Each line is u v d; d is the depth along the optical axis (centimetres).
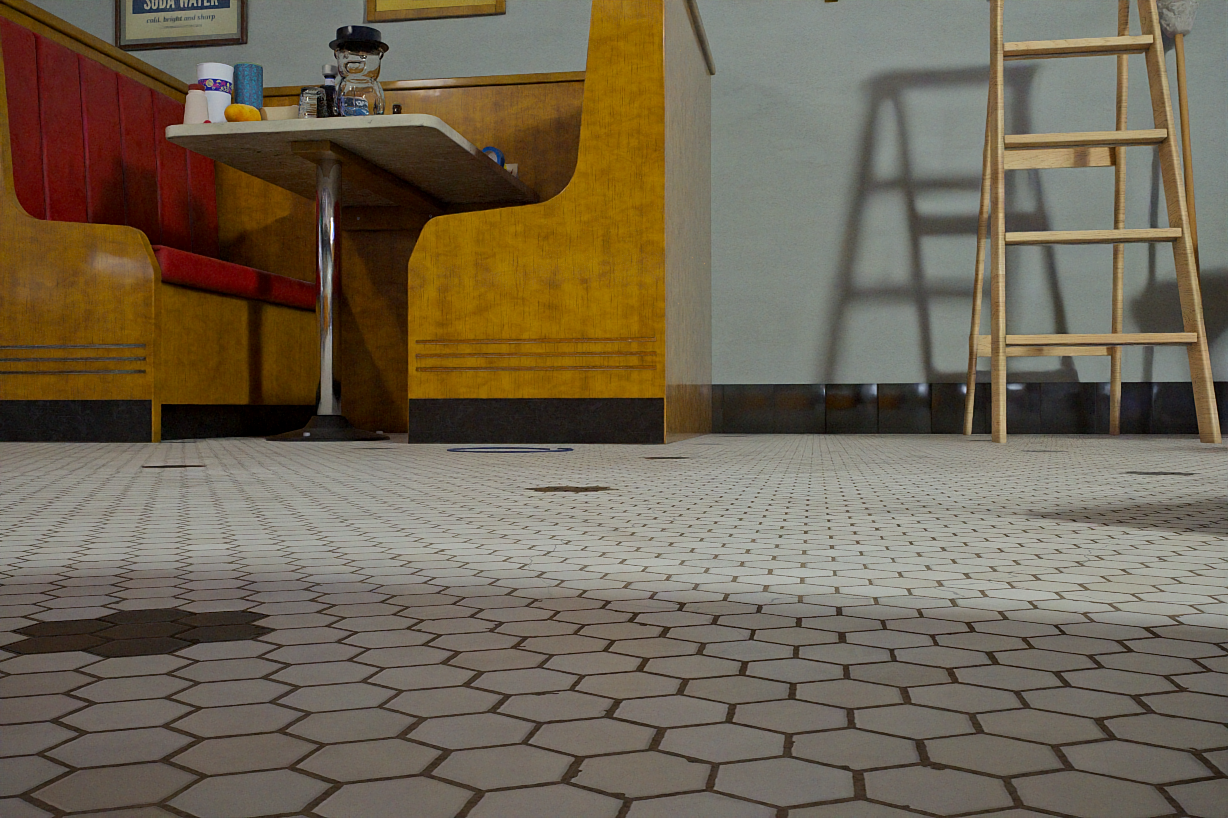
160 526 75.9
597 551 62.1
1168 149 269.3
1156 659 35.2
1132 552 61.2
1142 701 30.1
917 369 348.7
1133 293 338.6
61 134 305.3
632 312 249.9
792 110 355.8
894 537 68.6
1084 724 28.0
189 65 389.8
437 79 371.7
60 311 272.8
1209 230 335.3
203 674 33.4
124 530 73.4
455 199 360.0
